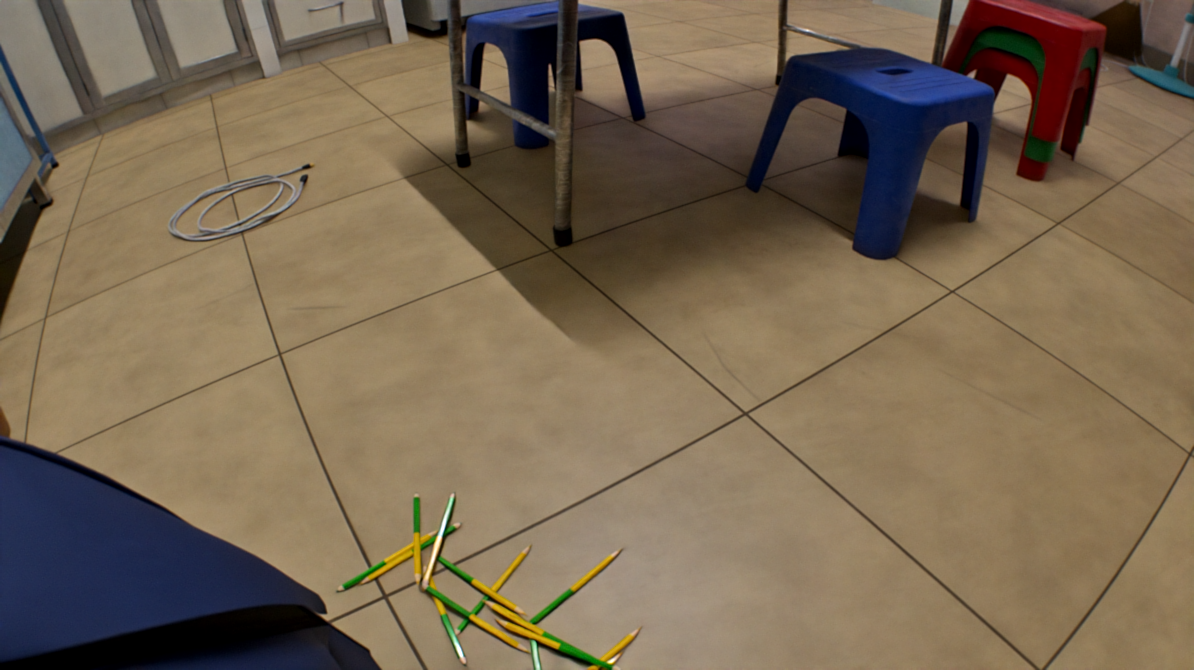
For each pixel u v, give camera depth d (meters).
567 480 0.577
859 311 0.755
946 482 0.554
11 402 0.657
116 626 0.130
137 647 0.139
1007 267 0.829
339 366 0.701
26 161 1.028
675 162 1.083
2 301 0.857
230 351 0.727
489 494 0.566
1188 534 0.471
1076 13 2.270
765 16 2.149
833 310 0.757
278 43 1.724
